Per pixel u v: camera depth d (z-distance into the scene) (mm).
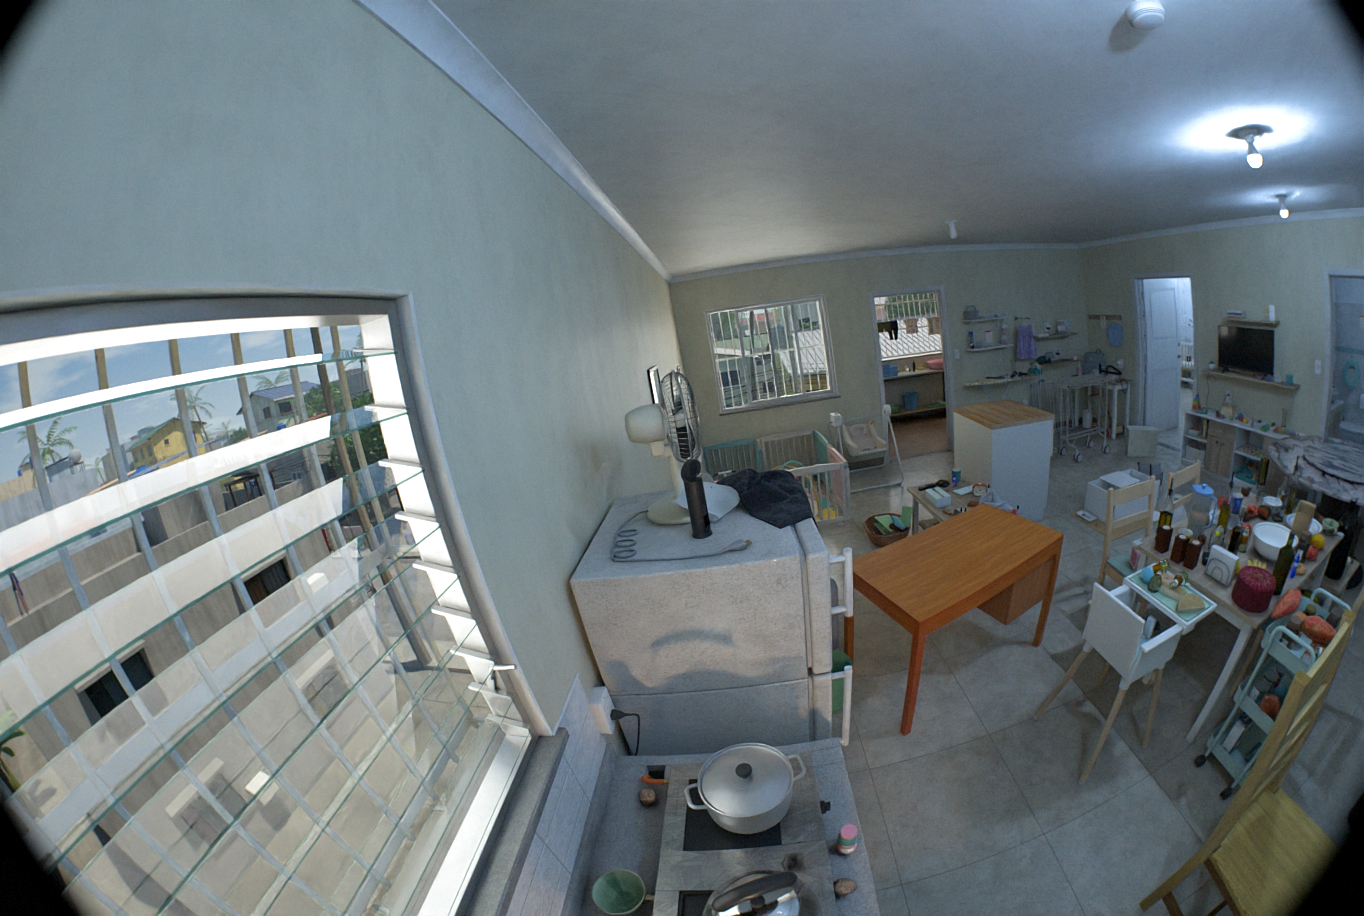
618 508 1380
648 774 987
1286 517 837
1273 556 729
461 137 716
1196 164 1060
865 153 1616
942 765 1391
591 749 884
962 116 1182
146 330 196
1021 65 774
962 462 3620
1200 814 480
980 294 4726
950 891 819
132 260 155
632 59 825
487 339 804
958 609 1535
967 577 1653
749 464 5379
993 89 949
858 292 4860
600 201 1816
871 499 4357
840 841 601
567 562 1027
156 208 168
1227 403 2387
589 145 1271
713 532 1101
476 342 761
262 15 208
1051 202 2334
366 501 456
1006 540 1821
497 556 723
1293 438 1295
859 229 3377
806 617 957
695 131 1301
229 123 224
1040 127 1166
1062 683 1295
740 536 1052
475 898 370
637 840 722
